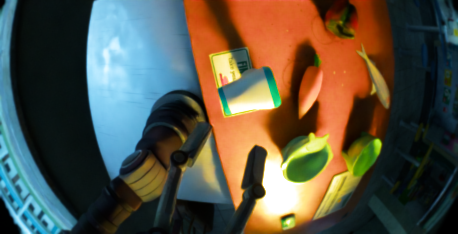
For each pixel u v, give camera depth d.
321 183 0.395
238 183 0.366
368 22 0.257
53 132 0.360
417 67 0.976
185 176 0.502
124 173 0.158
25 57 0.177
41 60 0.292
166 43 0.376
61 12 0.364
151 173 0.176
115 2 0.320
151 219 0.913
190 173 0.498
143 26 0.355
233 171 0.352
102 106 0.413
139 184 0.161
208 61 0.278
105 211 0.111
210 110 0.305
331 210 0.457
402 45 0.976
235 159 0.342
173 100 0.373
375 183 1.677
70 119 0.495
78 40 0.563
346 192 0.426
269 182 0.372
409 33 0.908
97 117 0.423
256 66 0.285
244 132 0.323
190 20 0.254
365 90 0.312
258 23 0.262
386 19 0.250
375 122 0.346
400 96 1.179
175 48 0.381
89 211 0.101
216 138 0.324
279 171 0.362
